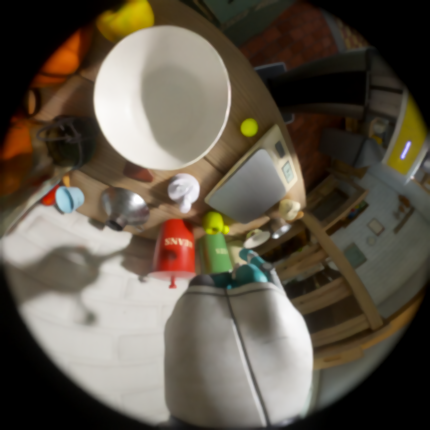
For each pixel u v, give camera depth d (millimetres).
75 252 130
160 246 212
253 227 404
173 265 182
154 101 95
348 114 182
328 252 266
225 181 203
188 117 123
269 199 259
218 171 207
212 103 100
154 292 229
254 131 137
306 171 1355
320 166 1322
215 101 95
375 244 638
